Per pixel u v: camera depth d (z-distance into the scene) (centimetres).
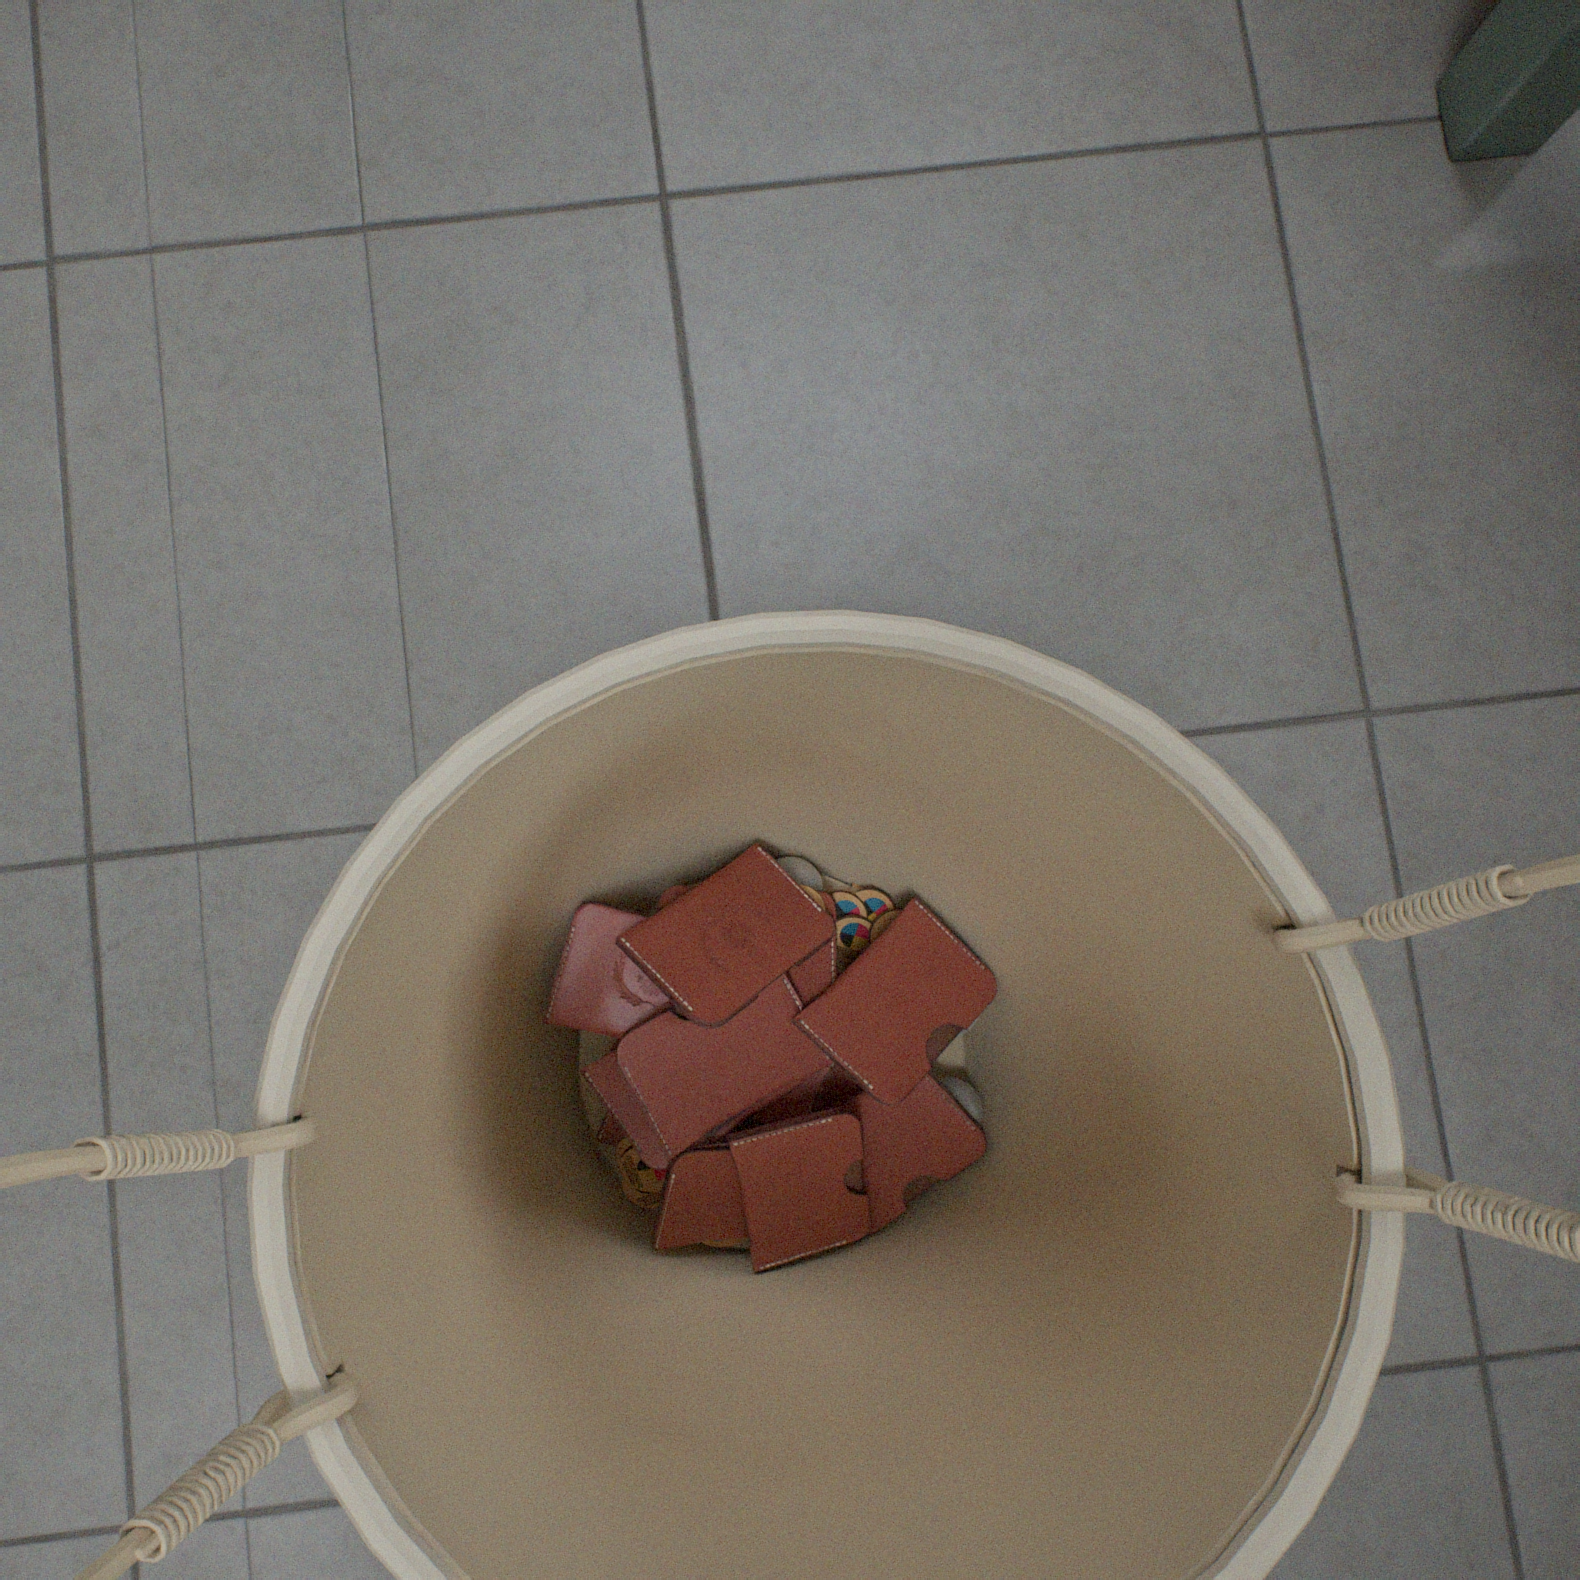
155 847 61.3
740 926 52.5
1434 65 66.0
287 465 63.4
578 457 63.5
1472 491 63.5
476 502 63.2
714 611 62.8
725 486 63.3
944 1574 30.6
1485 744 62.2
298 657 62.3
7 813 61.4
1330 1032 26.7
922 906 55.7
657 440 63.6
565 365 64.0
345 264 64.6
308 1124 25.6
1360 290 64.6
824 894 55.8
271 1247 25.1
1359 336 64.4
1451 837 61.6
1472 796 61.9
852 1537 33.9
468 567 62.8
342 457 63.4
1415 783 61.9
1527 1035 60.6
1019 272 64.6
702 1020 49.5
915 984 54.0
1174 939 34.9
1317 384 64.1
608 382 63.9
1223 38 66.1
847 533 63.1
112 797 61.5
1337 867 61.4
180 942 60.8
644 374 63.9
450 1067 43.8
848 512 63.2
